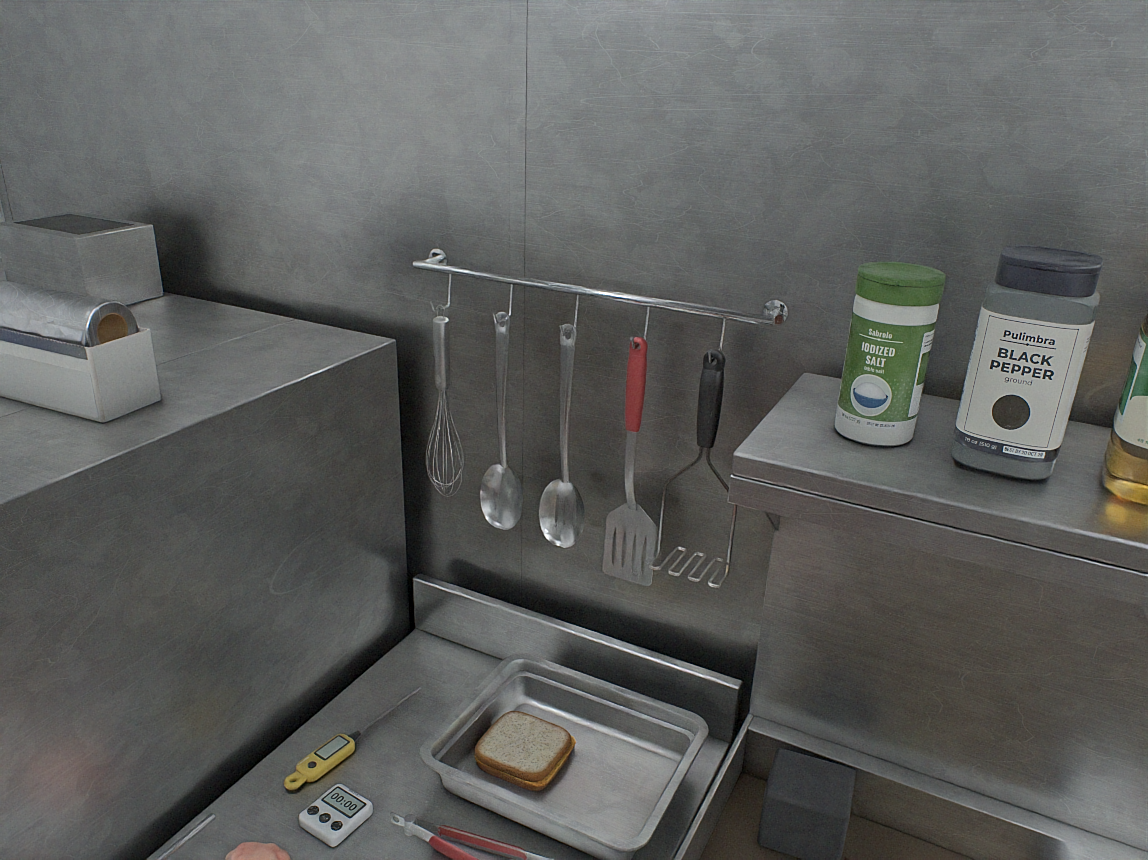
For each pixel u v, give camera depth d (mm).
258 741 1271
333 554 1332
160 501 1029
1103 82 882
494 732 1266
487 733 1264
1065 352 769
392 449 1408
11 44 1583
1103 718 1013
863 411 873
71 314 1021
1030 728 1057
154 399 1097
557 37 1121
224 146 1436
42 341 1030
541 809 1098
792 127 1030
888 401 861
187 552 1081
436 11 1185
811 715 1192
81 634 973
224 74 1386
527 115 1176
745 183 1076
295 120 1353
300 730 1301
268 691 1267
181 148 1480
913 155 982
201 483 1078
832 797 1086
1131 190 902
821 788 1098
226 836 1126
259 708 1258
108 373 1030
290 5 1287
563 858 1112
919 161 981
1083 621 986
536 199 1212
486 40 1167
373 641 1474
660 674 1319
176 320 1410
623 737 1302
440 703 1363
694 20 1039
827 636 1140
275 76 1342
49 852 996
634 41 1079
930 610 1064
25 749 942
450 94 1218
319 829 1120
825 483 829
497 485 1340
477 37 1171
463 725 1256
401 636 1546
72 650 967
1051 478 828
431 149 1261
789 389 1026
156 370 1091
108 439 998
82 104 1552
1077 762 1045
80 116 1565
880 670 1122
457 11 1171
